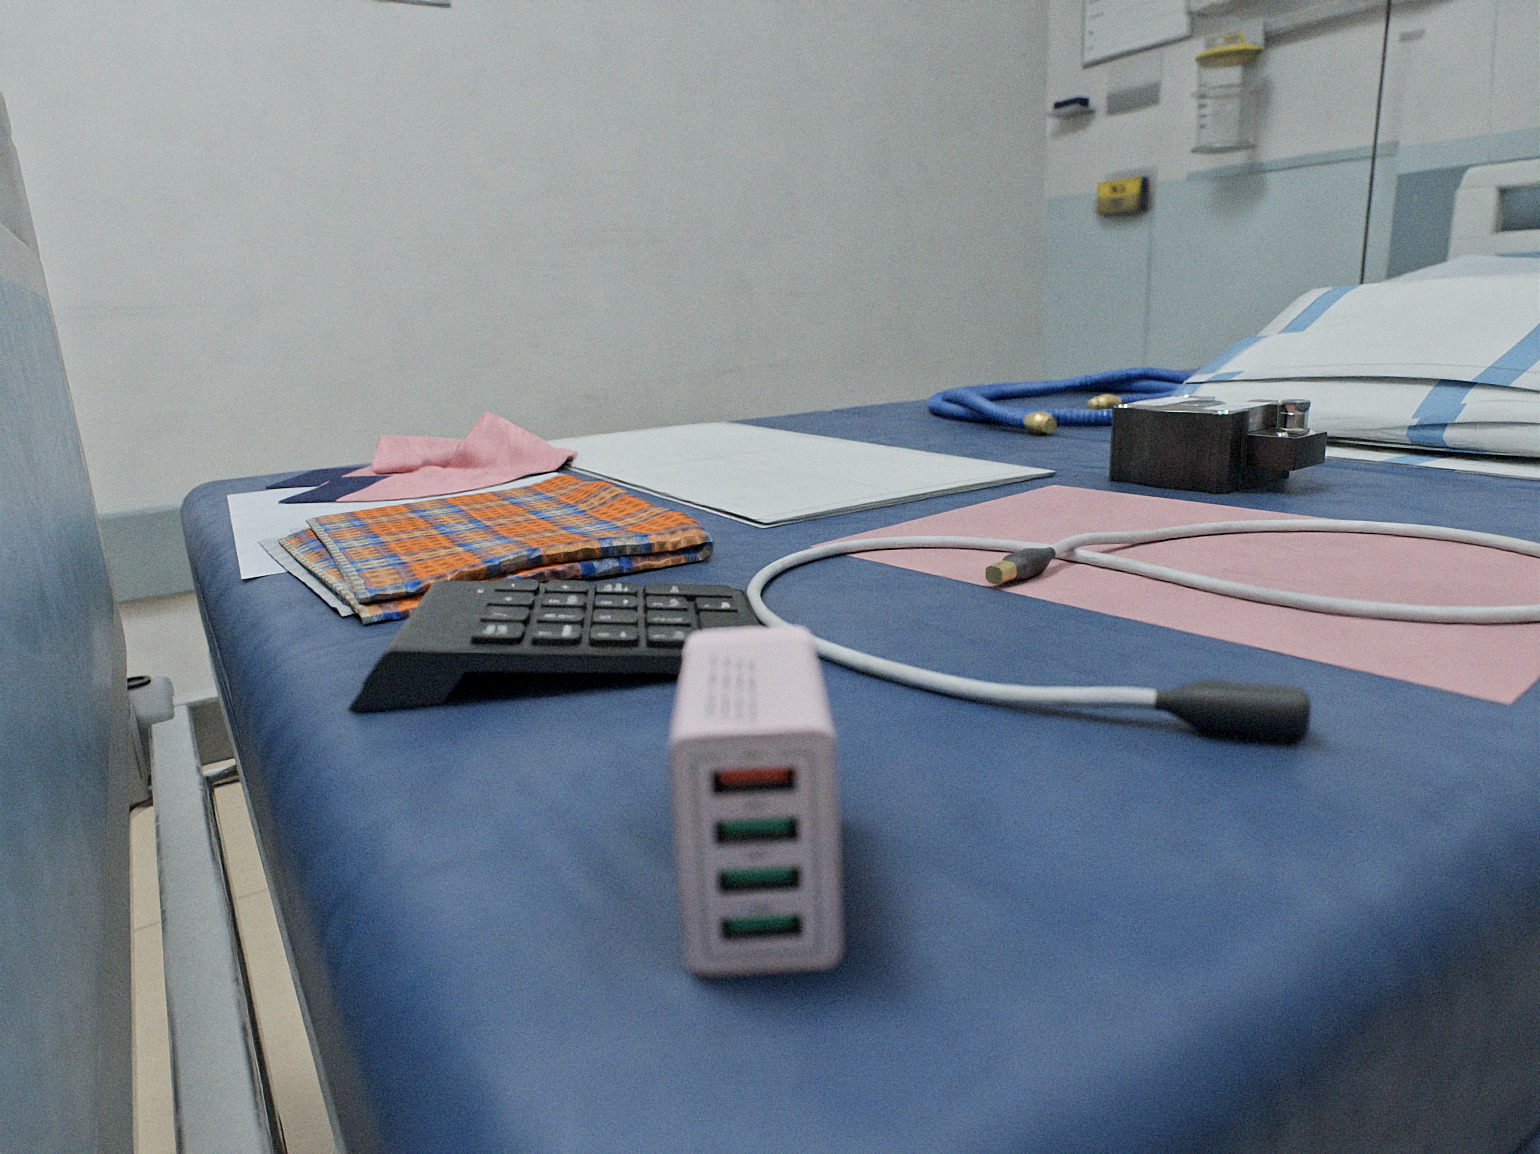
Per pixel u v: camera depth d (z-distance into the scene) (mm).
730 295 2300
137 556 1756
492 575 442
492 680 343
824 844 180
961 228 2621
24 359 464
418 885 223
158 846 591
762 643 219
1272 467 578
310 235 1824
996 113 2609
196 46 1680
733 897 182
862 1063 163
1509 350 668
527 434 803
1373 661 322
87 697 435
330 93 1797
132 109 1650
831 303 2451
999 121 2619
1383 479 607
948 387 2702
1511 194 1846
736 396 2360
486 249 1993
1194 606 385
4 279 462
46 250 1626
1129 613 380
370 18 1808
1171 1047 171
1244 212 2285
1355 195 2078
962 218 2616
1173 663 329
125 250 1682
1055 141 2695
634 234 2150
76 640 438
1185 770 257
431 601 368
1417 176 1972
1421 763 254
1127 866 215
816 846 180
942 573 447
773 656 210
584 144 2056
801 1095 157
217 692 776
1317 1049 183
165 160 1687
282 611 439
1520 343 671
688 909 183
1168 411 598
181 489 1793
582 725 302
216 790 1710
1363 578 410
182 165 1701
